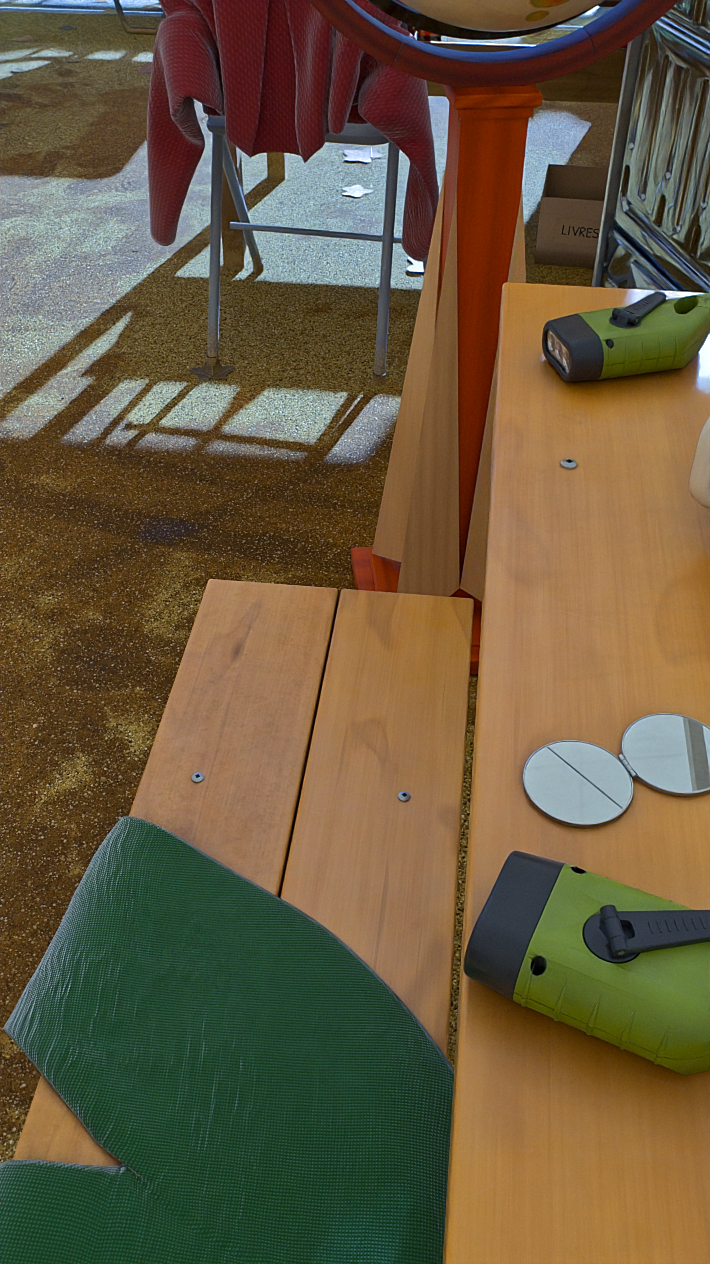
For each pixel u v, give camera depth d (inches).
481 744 18.90
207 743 34.68
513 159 47.87
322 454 80.18
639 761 18.49
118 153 126.06
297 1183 24.66
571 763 18.46
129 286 100.60
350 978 28.47
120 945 28.83
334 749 34.50
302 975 28.49
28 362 90.17
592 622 21.22
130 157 125.11
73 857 53.88
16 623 66.53
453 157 48.70
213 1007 27.82
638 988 14.18
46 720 60.63
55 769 58.03
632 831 17.53
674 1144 13.91
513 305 31.15
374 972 28.69
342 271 103.00
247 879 30.69
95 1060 26.61
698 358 28.90
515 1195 13.46
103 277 101.99
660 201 76.57
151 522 74.06
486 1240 13.08
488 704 19.60
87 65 151.40
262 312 96.81
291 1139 25.39
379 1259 23.27
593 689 19.88
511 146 47.49
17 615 67.07
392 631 38.56
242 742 34.71
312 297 98.99
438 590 62.33
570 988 14.37
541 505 24.05
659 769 18.36
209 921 29.57
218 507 75.33
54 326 94.83
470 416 56.33
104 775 57.73
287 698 36.14
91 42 159.81
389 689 36.45
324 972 28.58
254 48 71.60
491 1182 13.57
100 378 88.26
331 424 83.20
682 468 25.11
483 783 18.26
